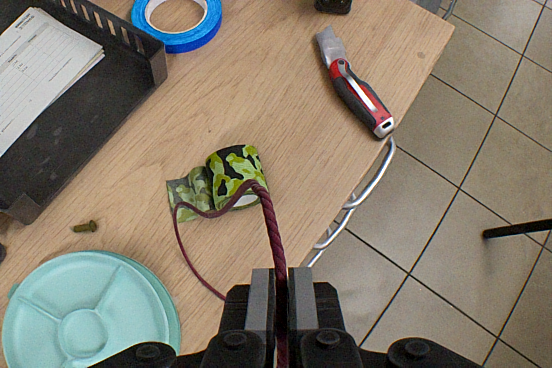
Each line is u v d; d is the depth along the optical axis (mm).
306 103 531
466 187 1149
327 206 469
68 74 597
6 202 525
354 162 487
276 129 522
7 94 598
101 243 490
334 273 1115
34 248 499
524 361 906
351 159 489
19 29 652
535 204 1080
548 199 1078
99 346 424
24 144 561
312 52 564
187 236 479
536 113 1205
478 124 1229
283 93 542
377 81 529
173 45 580
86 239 495
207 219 485
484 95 1269
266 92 547
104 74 592
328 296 118
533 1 1403
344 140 501
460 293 1019
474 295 1008
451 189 1155
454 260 1063
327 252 1145
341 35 569
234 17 609
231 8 617
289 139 513
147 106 564
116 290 449
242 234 471
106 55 607
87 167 537
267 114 533
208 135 532
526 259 1018
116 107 565
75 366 417
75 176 529
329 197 473
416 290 1049
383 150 1250
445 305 1014
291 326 100
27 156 552
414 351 78
